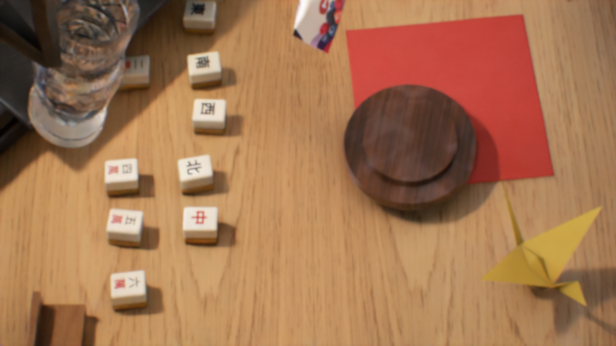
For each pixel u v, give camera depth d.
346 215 1.451
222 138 1.499
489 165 1.475
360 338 1.384
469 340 1.380
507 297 1.402
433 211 1.451
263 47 1.555
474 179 1.468
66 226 1.451
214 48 1.556
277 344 1.383
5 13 1.004
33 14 0.983
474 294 1.404
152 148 1.495
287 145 1.493
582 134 1.492
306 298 1.406
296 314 1.398
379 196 1.437
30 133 1.507
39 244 1.442
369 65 1.540
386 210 1.453
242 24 1.571
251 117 1.511
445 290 1.407
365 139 1.464
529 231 1.437
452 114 1.482
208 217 1.431
